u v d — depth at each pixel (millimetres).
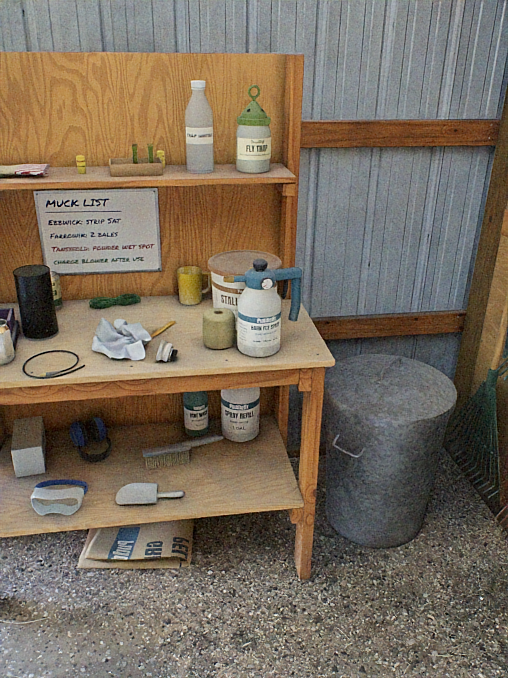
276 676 1808
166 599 2049
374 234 2370
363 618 1991
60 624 1958
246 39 2005
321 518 2399
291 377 1757
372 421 1984
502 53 2146
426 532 2336
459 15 2077
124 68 1812
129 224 2009
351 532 2265
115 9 1910
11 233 1970
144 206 1991
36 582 2106
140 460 2157
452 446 2727
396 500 2141
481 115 2234
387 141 2179
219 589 2088
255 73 1872
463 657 1871
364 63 2093
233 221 2064
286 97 1881
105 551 2164
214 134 1932
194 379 1712
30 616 1984
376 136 2165
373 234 2371
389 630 1949
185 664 1839
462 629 1958
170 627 1953
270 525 2362
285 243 2031
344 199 2290
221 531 2332
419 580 2131
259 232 2095
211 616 1991
